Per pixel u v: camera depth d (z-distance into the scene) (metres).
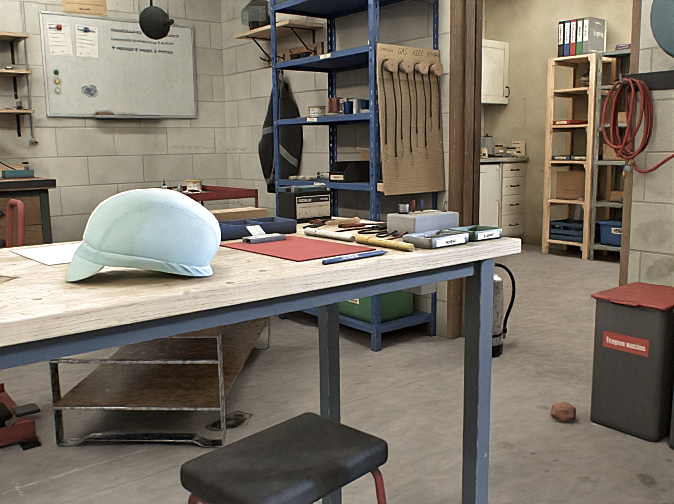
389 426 2.470
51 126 4.407
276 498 1.206
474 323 1.291
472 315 1.292
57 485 2.065
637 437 2.331
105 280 0.924
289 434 1.463
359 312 3.512
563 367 3.084
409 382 2.925
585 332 3.647
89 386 2.477
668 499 1.925
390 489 2.015
